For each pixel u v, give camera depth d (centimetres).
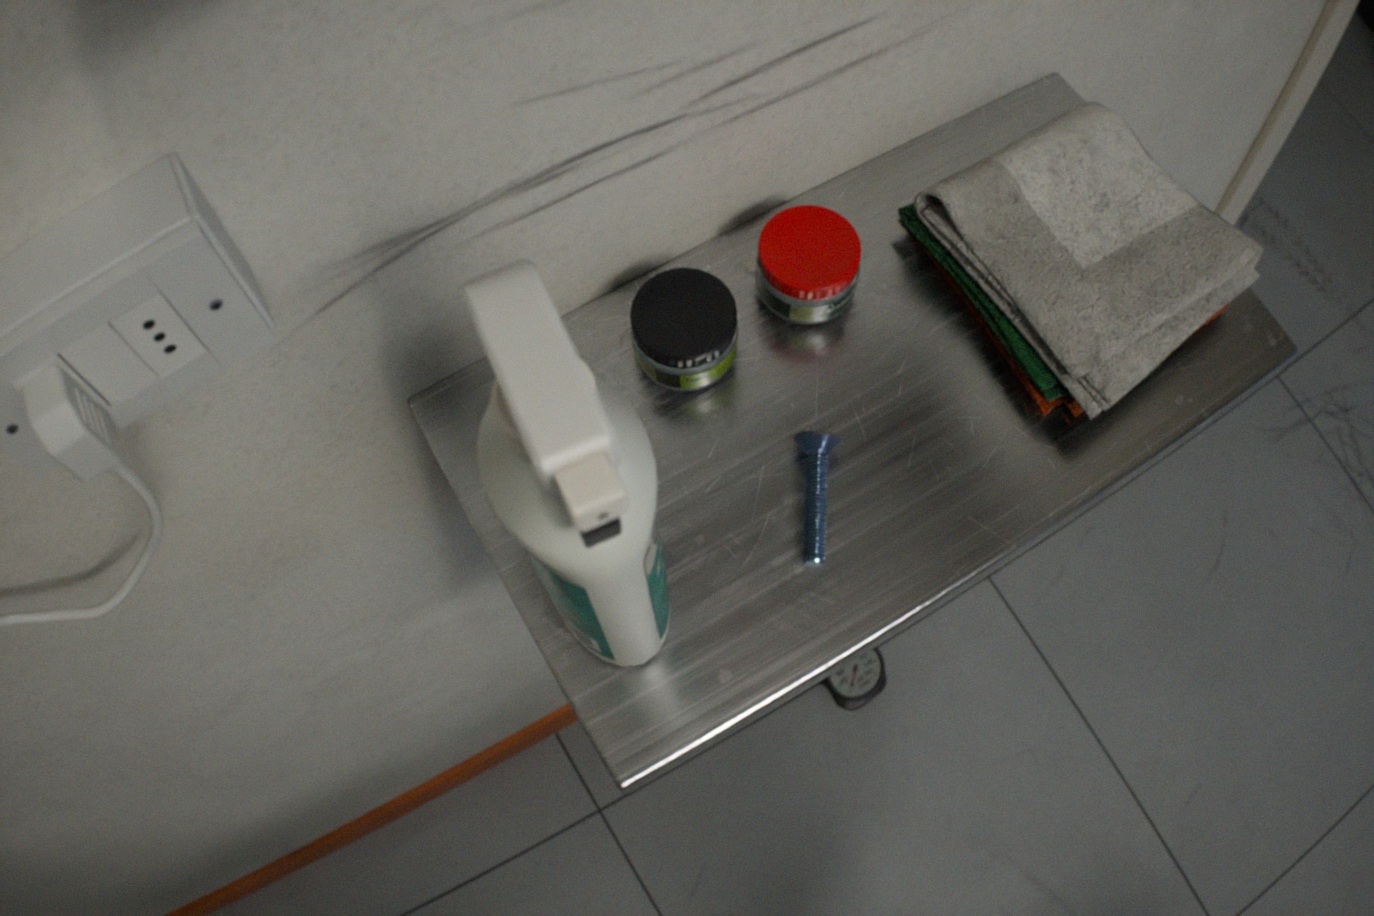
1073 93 65.7
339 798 120.3
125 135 34.9
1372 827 128.1
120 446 48.8
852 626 53.1
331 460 60.5
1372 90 181.0
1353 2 80.1
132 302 36.1
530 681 119.6
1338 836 128.4
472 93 43.1
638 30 45.0
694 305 56.1
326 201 43.7
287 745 96.0
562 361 30.5
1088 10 62.1
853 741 139.9
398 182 45.1
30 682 61.4
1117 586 145.9
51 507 49.3
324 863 136.3
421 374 58.3
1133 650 142.1
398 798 133.1
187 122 36.1
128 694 70.3
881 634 53.0
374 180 44.2
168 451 51.3
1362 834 127.9
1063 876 130.8
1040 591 146.3
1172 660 141.1
